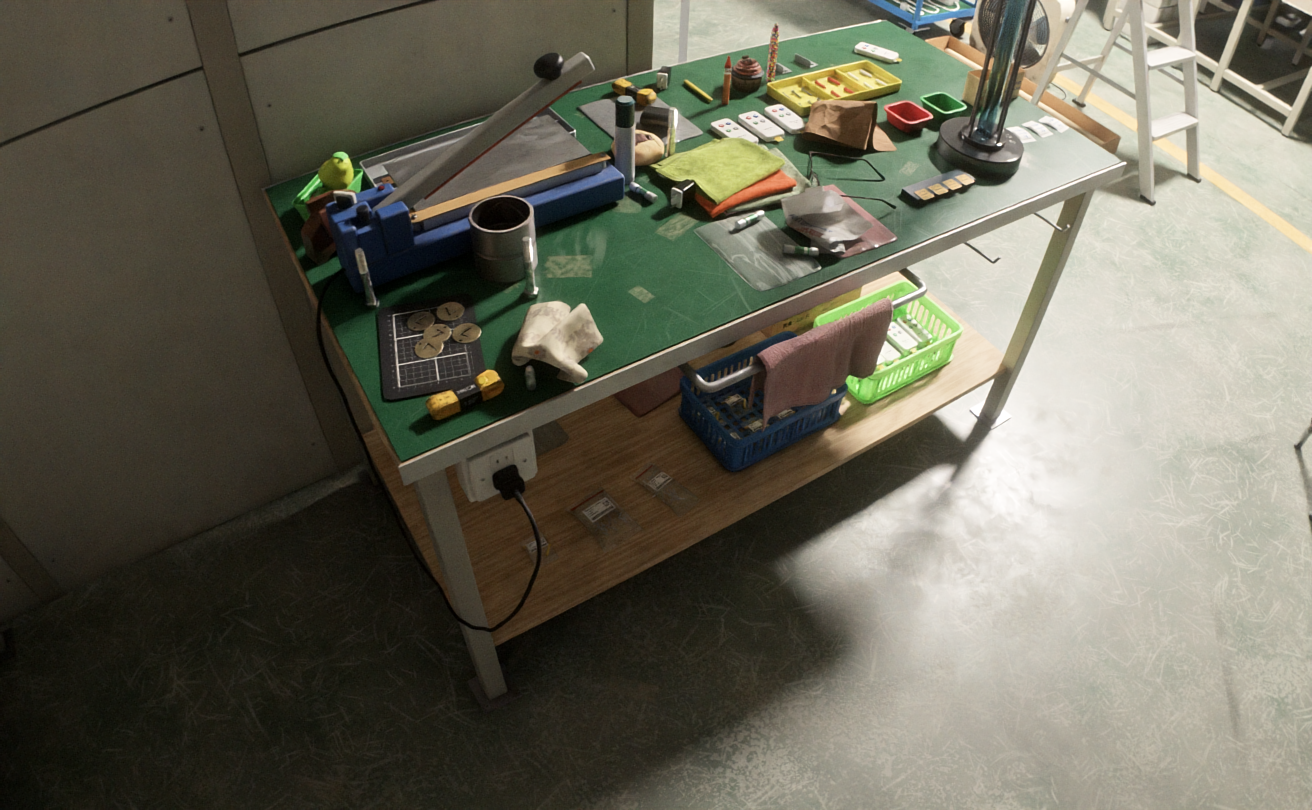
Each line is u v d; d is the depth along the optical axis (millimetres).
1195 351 2343
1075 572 1822
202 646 1623
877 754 1543
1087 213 2798
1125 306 2463
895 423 1866
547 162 1305
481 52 1464
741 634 1713
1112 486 1990
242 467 1768
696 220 1328
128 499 1629
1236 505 1954
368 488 1913
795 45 1790
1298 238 2830
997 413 2108
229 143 1297
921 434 2086
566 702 1601
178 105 1203
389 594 1740
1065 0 3147
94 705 1504
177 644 1620
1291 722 1548
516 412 1054
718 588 1784
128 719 1495
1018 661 1675
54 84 1055
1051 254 1744
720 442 1798
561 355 1057
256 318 1557
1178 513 1936
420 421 1036
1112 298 2486
